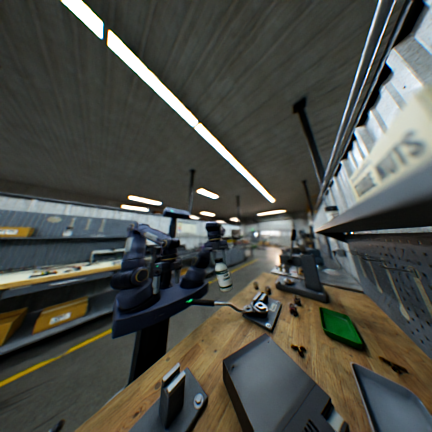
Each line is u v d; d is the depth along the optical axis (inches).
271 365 10.76
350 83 62.40
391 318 17.53
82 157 120.20
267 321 17.68
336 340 14.79
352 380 10.72
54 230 55.85
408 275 12.38
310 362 12.25
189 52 51.59
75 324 41.78
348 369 11.60
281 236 409.43
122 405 9.20
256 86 63.49
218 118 80.76
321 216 76.70
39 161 126.33
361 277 25.61
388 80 12.42
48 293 52.65
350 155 23.06
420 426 8.07
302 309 20.98
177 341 40.61
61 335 43.27
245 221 528.59
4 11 42.00
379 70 12.25
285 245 395.18
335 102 71.04
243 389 9.10
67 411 24.51
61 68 56.27
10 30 45.88
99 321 50.27
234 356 11.58
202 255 29.52
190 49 50.76
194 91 65.57
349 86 63.53
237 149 109.26
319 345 14.13
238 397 8.71
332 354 13.06
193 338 15.17
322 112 77.11
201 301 20.71
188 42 48.81
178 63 54.75
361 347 13.49
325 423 7.44
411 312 13.18
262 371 10.29
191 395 9.53
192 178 140.68
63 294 55.64
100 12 42.18
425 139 2.88
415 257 11.03
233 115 78.78
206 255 29.92
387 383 10.10
